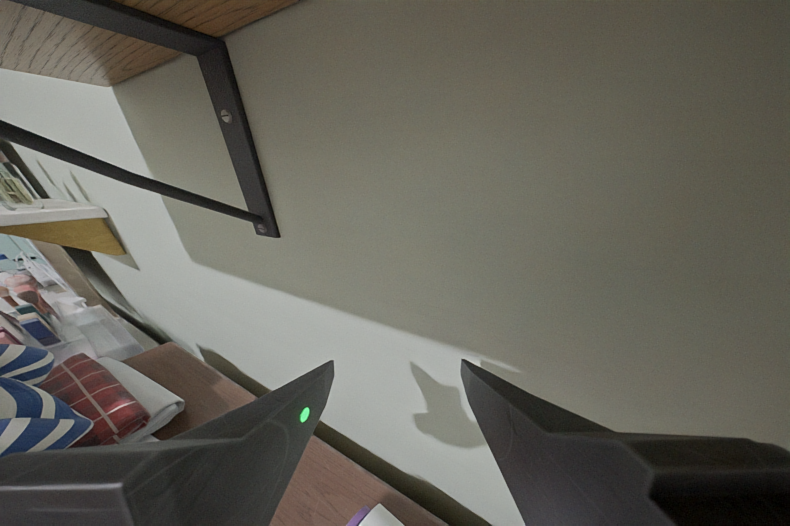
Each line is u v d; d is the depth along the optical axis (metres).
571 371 0.122
